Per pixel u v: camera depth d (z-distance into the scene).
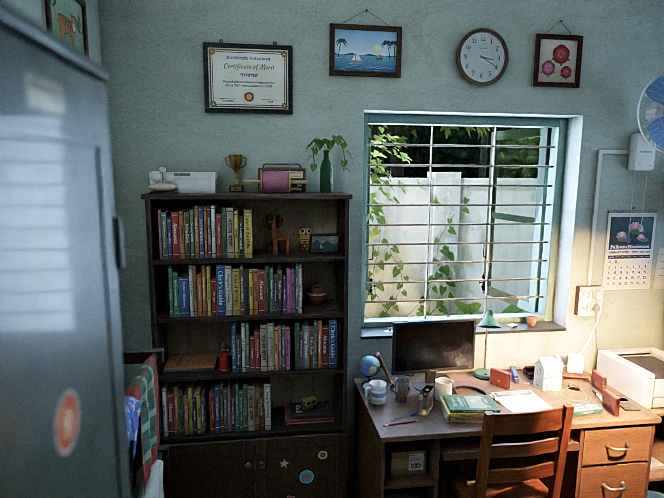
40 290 0.442
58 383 0.478
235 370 2.376
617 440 2.264
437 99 2.565
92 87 0.591
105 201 0.634
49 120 0.467
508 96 2.616
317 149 2.300
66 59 0.517
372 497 2.283
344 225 2.325
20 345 0.404
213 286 2.301
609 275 2.856
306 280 2.588
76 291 0.529
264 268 2.367
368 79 2.500
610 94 2.695
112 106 2.350
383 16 2.463
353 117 2.518
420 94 2.549
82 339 0.544
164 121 2.393
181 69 2.368
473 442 2.238
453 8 2.505
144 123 2.382
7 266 0.385
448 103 2.577
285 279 2.339
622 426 2.258
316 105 2.483
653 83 2.486
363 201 2.730
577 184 2.750
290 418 2.498
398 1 2.462
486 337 2.693
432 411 2.300
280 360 2.399
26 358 0.414
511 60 2.589
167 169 2.429
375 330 2.799
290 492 2.466
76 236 0.531
